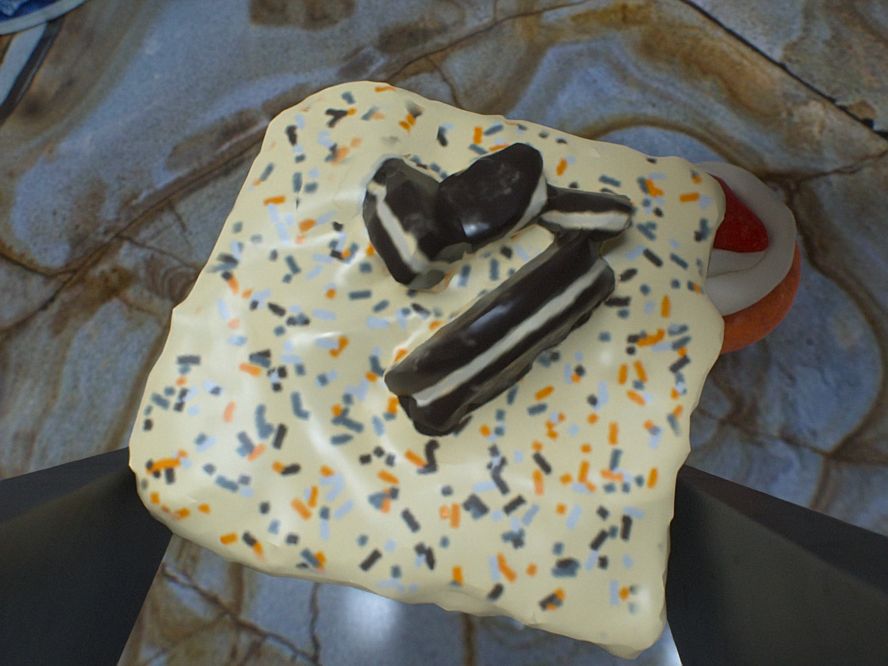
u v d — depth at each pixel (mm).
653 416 81
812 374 221
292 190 82
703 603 76
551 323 70
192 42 341
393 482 78
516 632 200
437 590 78
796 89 274
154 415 78
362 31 327
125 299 275
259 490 77
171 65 336
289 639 208
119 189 303
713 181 87
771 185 255
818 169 255
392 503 77
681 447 79
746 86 278
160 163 307
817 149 260
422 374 72
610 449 80
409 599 79
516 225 80
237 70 327
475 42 312
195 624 214
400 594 77
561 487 78
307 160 84
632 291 80
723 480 85
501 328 68
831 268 237
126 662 212
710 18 298
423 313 81
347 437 79
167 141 312
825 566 54
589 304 73
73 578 67
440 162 86
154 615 217
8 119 335
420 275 74
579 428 81
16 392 263
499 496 78
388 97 87
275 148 85
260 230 82
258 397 78
